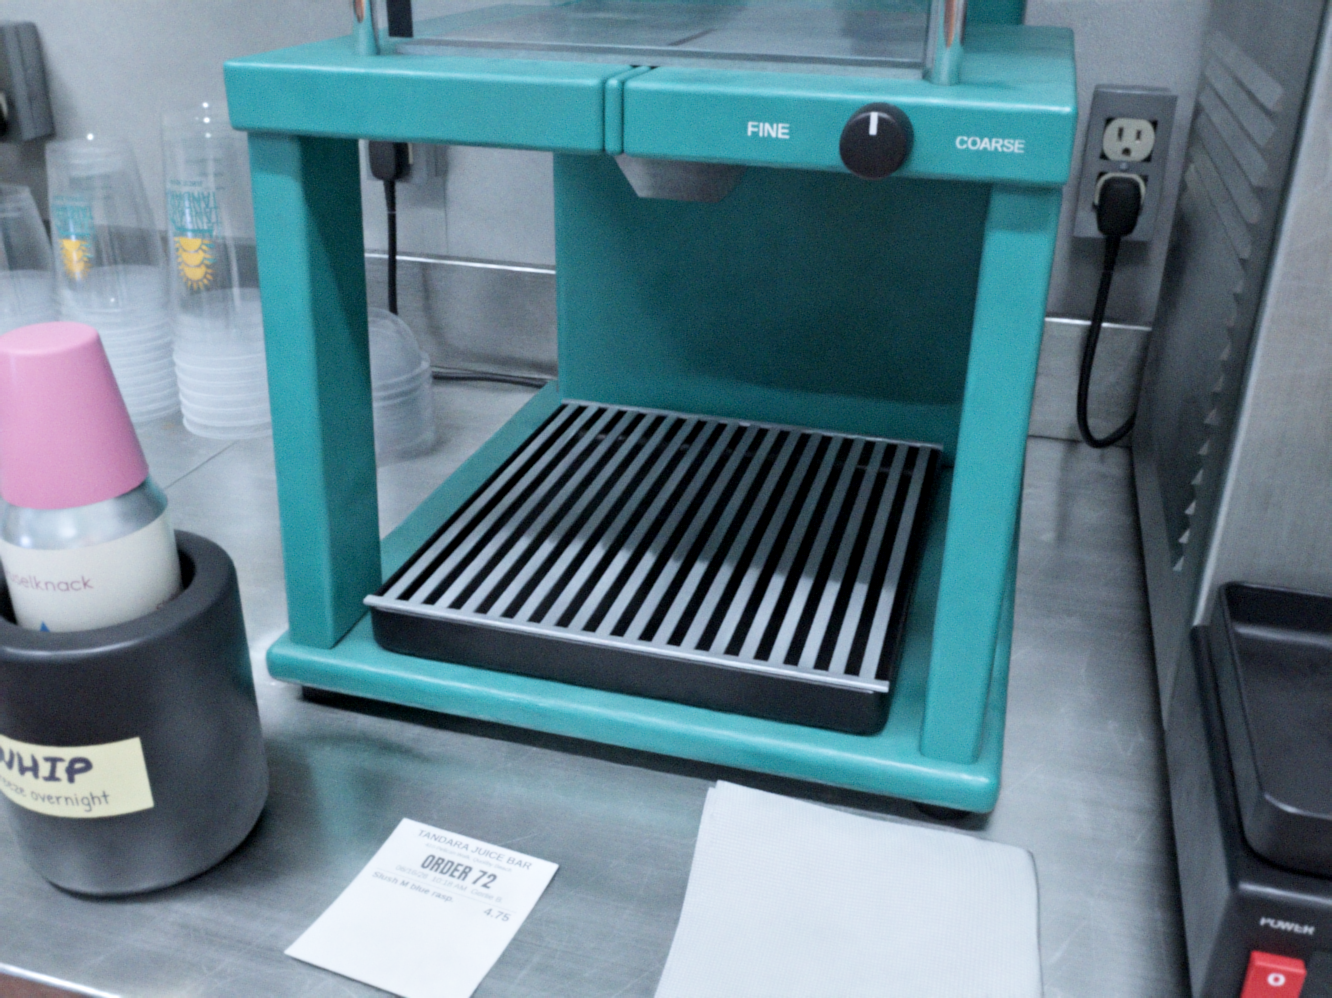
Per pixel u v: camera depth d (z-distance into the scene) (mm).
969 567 546
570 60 550
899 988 497
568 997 499
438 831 581
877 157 467
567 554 694
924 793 581
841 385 864
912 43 599
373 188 1120
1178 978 511
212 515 872
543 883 553
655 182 615
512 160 1073
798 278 841
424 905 542
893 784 584
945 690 570
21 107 1140
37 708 493
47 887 548
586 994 500
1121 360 970
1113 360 972
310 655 657
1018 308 502
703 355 883
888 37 622
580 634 620
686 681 610
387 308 1131
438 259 1099
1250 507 559
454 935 527
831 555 752
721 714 613
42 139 1195
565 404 900
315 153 578
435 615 637
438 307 1116
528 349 1109
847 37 619
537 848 576
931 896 526
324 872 560
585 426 907
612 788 615
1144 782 624
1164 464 735
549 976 508
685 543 708
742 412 893
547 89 511
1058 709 679
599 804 604
